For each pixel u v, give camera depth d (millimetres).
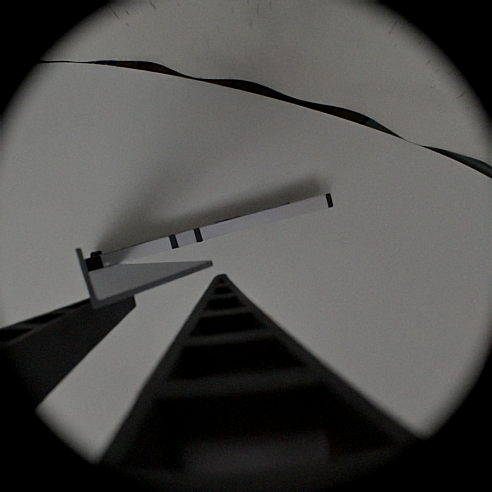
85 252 417
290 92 358
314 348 406
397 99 290
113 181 402
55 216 415
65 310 72
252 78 361
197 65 339
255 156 383
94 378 442
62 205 412
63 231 417
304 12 197
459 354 390
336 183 378
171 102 383
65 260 422
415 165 367
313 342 405
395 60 226
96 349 435
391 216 377
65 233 417
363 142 370
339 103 355
